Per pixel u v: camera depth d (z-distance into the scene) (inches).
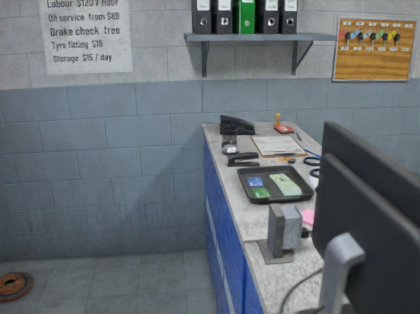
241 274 46.55
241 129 79.65
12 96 80.72
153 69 82.80
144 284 89.39
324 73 88.28
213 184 73.61
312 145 73.70
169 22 79.26
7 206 90.97
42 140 85.65
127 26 78.39
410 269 18.16
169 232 100.07
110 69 81.46
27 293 85.27
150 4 77.27
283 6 69.51
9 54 77.13
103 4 75.93
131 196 94.41
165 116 87.44
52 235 95.88
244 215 48.01
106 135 87.32
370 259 22.21
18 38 76.14
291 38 71.41
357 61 87.63
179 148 91.03
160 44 80.85
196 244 102.73
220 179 59.87
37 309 80.42
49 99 82.19
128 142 88.72
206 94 86.66
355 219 24.01
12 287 87.07
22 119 83.06
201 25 68.97
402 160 100.98
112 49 79.83
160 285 89.09
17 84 79.86
